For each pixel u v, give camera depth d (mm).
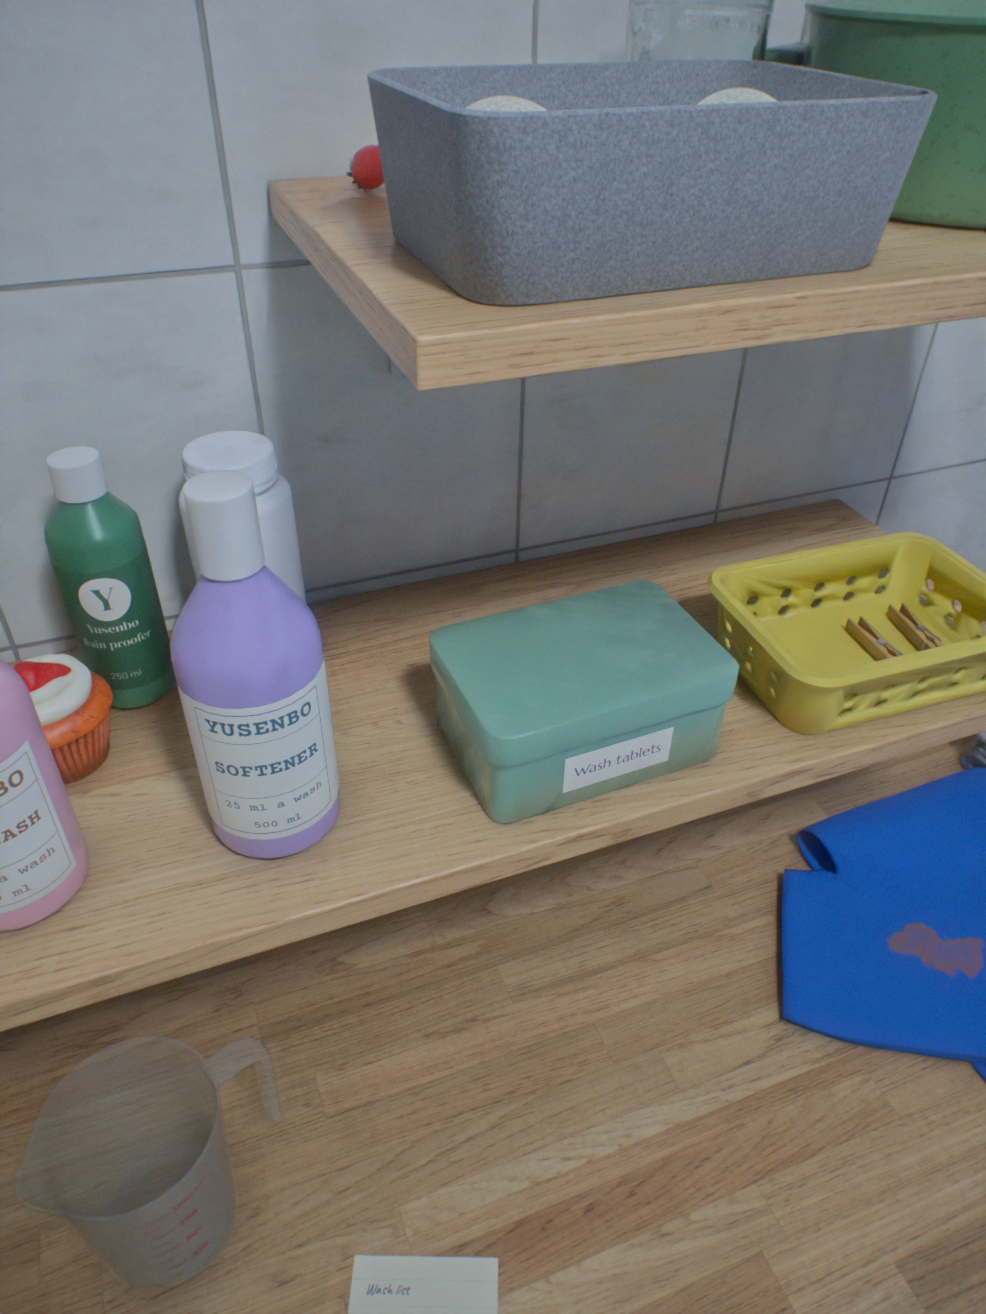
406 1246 687
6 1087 777
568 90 467
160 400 620
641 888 951
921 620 737
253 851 533
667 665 573
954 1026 819
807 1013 831
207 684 460
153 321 590
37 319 566
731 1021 835
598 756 563
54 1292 661
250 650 455
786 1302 663
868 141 385
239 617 453
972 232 489
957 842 960
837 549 714
